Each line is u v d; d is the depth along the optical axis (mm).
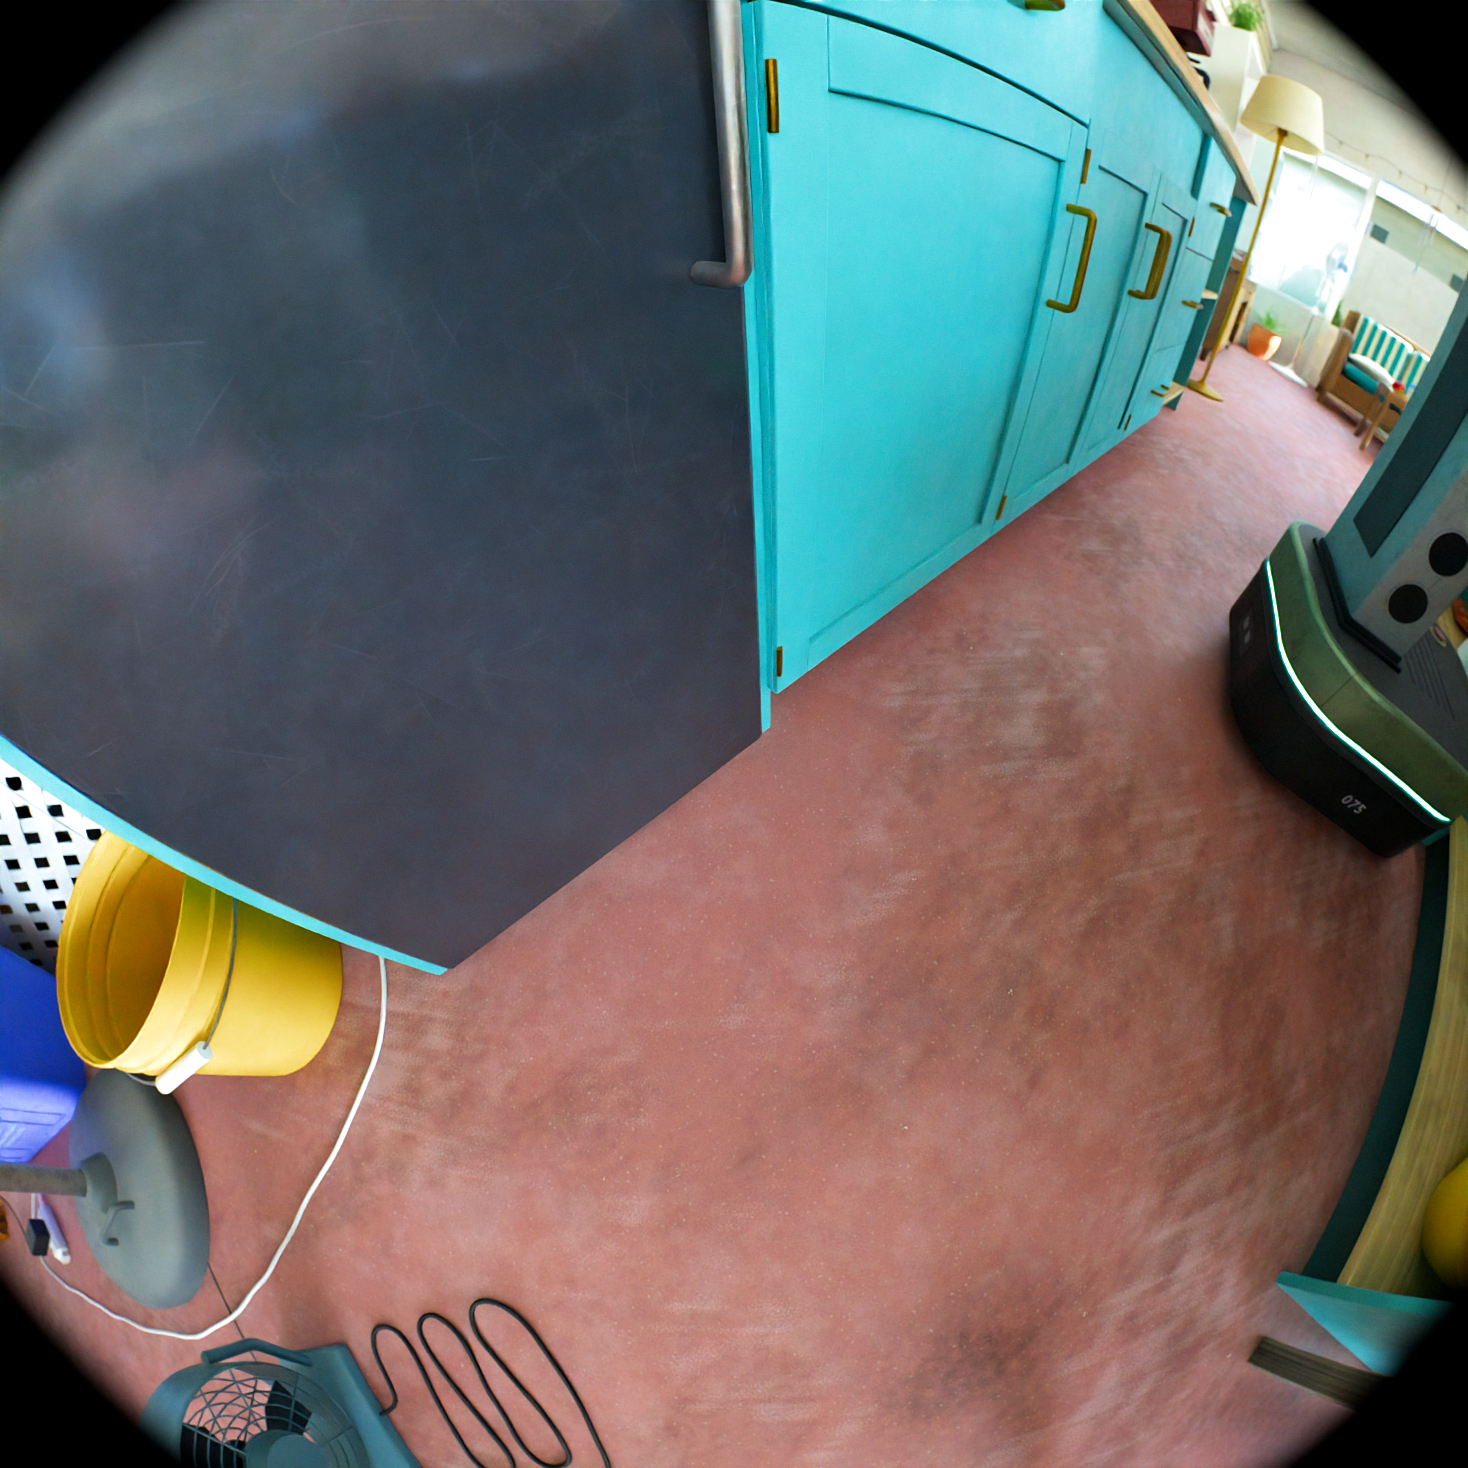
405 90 83
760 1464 210
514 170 134
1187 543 913
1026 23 147
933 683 723
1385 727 370
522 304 182
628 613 365
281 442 151
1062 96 217
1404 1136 196
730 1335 310
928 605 811
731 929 555
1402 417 298
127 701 149
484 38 80
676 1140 432
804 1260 355
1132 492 1024
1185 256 592
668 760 533
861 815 621
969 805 617
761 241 236
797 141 186
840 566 536
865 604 616
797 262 251
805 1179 404
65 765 130
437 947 456
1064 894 543
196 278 85
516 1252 357
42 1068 280
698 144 164
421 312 156
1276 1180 290
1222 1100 370
